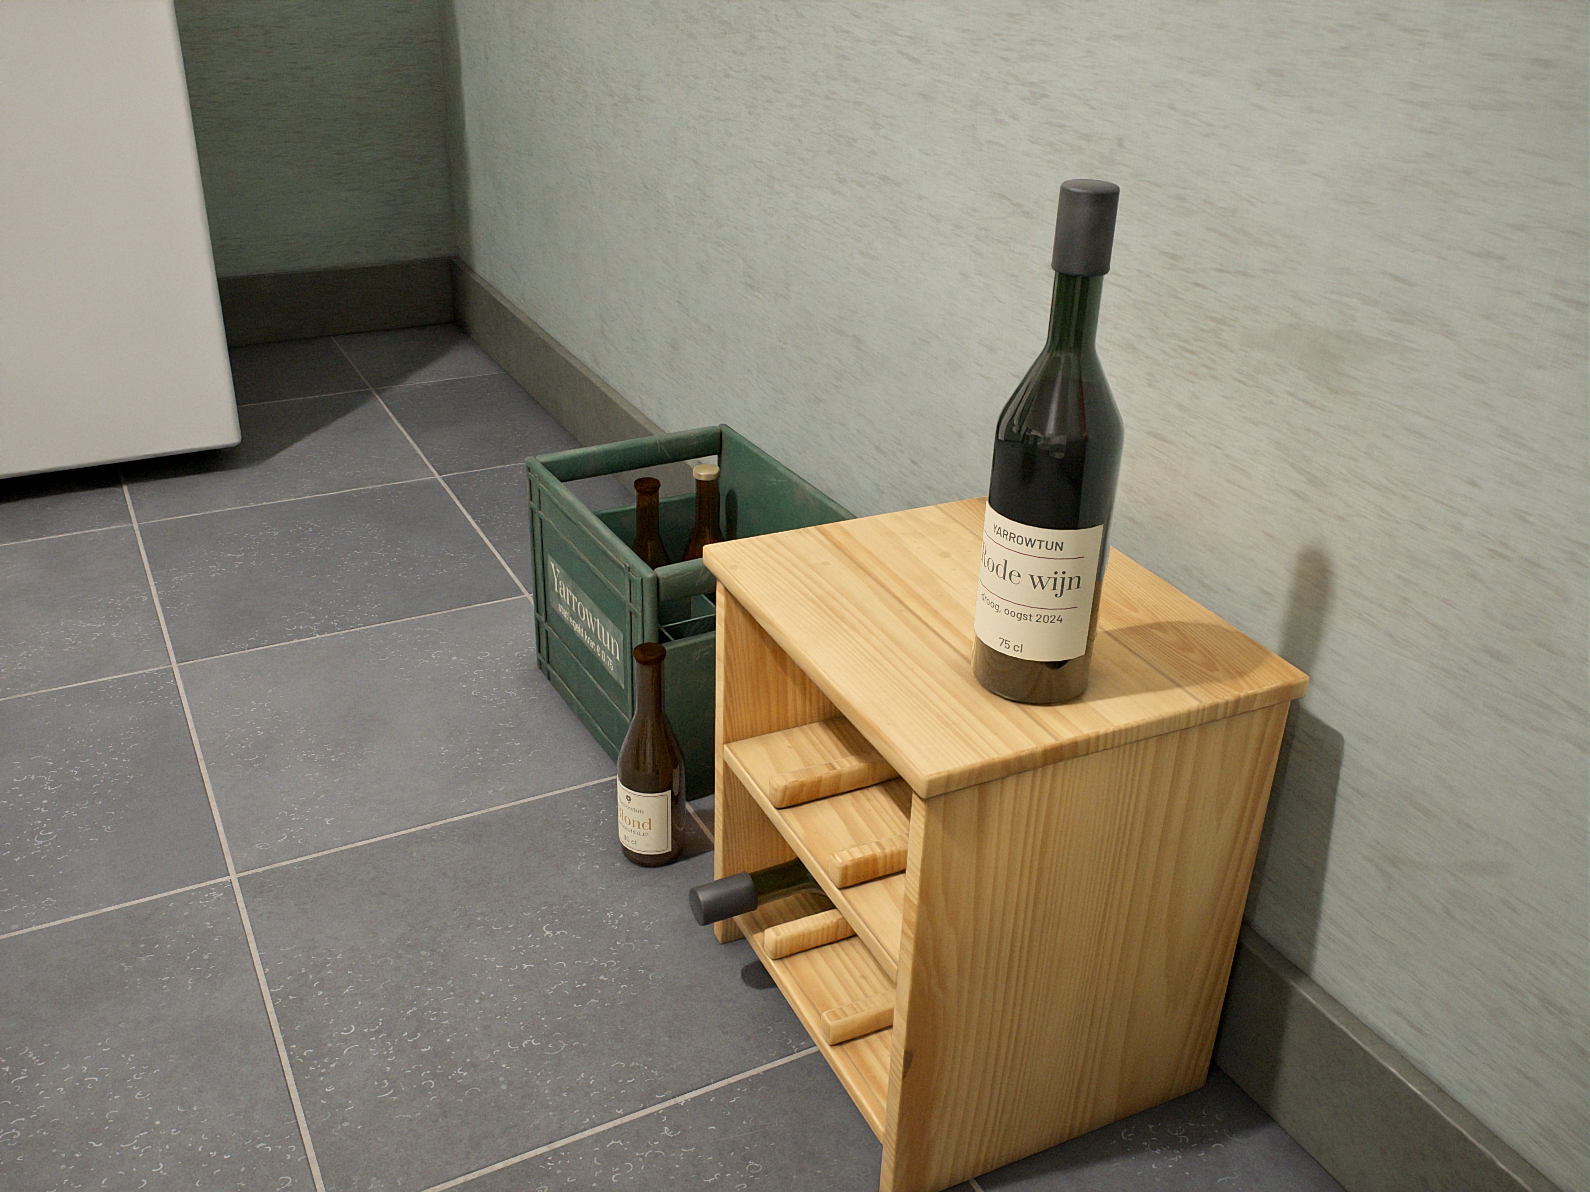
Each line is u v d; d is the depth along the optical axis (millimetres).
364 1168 984
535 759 1427
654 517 1569
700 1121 1029
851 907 937
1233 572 1000
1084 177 1061
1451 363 812
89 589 1714
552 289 2207
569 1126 1021
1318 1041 987
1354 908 958
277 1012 1111
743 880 1105
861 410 1423
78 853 1275
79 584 1725
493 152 2343
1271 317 925
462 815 1343
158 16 1750
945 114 1202
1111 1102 1026
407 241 2610
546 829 1327
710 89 1588
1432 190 802
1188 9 938
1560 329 750
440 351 2543
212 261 1900
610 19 1802
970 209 1196
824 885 967
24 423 1873
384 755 1425
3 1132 1002
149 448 1959
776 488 1478
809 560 1027
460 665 1584
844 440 1466
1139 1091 1035
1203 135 947
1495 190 768
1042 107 1088
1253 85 902
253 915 1209
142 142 1799
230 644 1609
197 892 1233
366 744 1441
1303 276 895
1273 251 913
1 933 1181
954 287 1238
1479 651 832
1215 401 984
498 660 1596
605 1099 1044
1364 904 950
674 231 1750
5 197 1755
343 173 2509
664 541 1589
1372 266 847
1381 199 833
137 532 1859
